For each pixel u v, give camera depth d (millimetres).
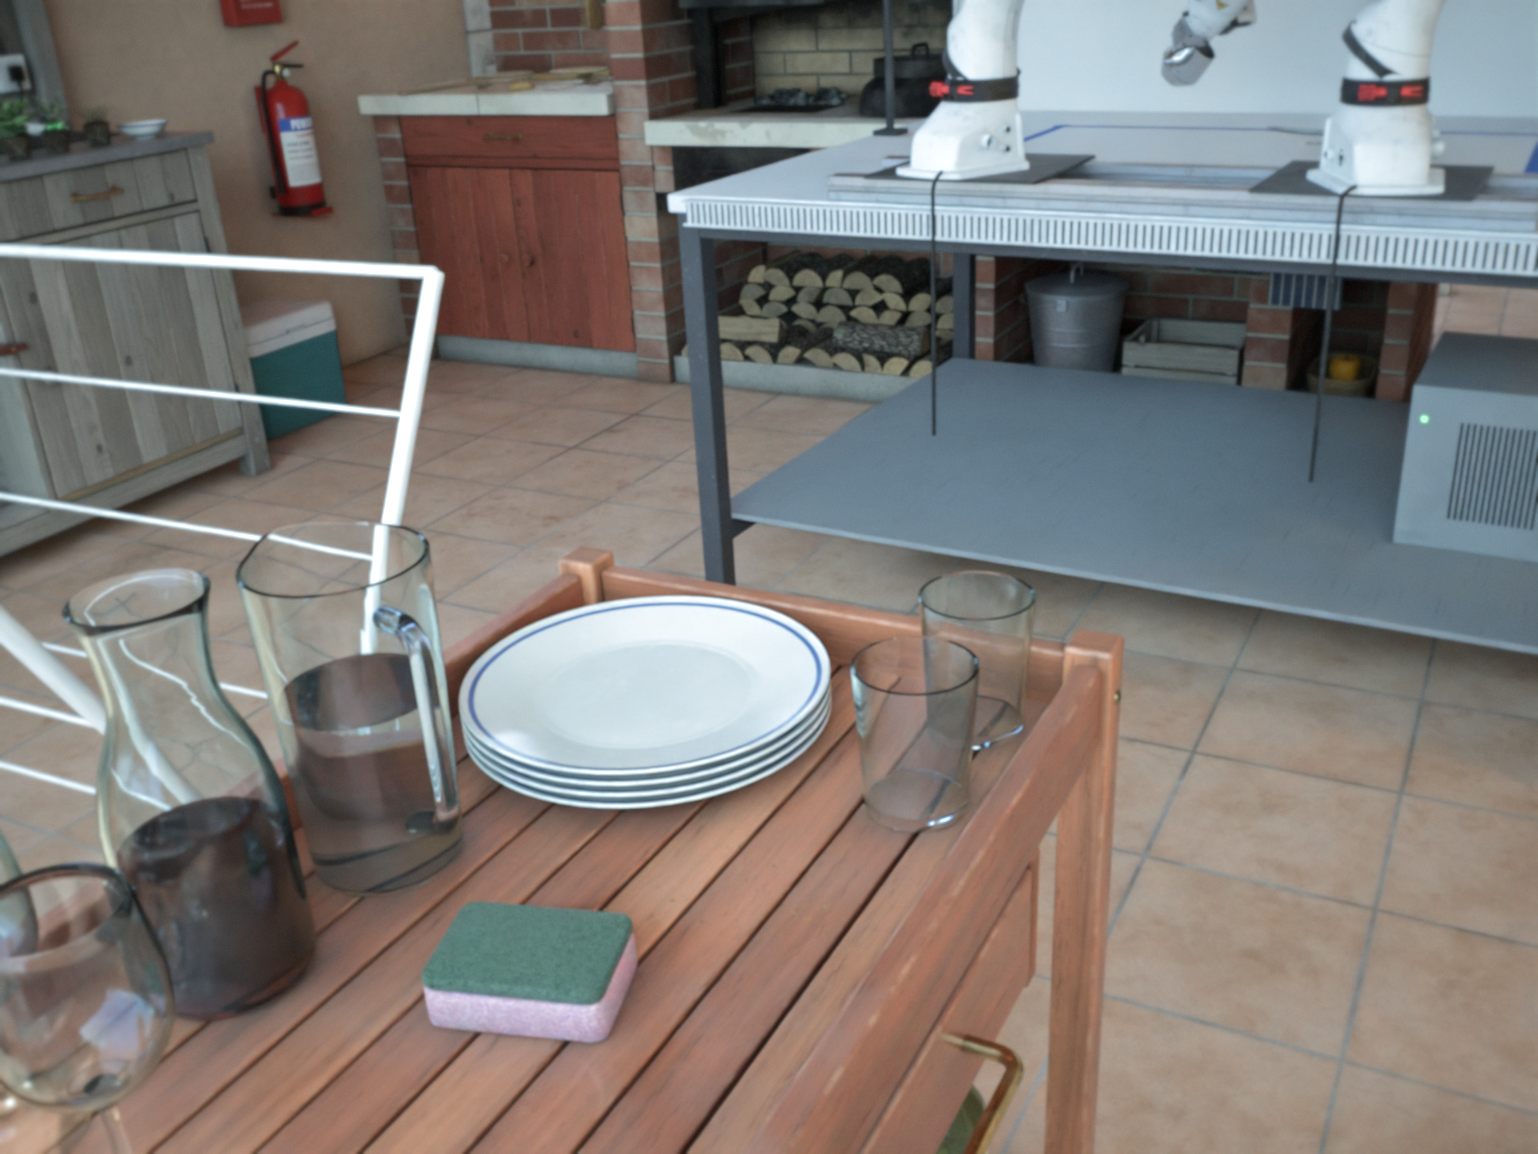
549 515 3493
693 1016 715
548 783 876
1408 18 1924
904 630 1022
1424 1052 1700
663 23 4166
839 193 2374
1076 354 3929
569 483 3697
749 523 2869
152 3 4021
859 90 4523
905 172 2290
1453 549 2459
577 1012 691
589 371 4662
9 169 3103
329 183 4715
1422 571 2390
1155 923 1949
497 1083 679
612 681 984
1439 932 1899
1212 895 1998
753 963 750
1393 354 3460
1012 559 2524
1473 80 2959
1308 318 3810
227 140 4324
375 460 3951
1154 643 2709
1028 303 3941
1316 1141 1585
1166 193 2105
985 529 2655
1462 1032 1726
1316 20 3065
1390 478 2790
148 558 3368
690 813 885
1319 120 3032
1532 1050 1692
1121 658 967
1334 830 2125
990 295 3887
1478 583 2336
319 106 4626
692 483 3650
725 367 4411
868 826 861
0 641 871
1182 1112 1635
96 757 2513
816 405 4210
